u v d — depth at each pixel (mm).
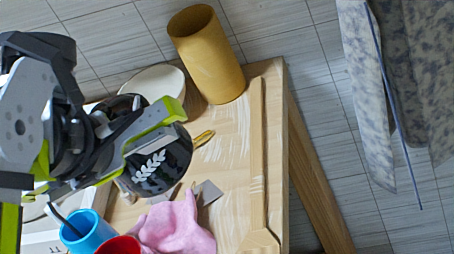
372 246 1833
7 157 496
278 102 1266
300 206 1712
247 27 1307
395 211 1719
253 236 1069
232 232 1101
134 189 780
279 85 1296
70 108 580
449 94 1281
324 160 1583
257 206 1104
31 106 526
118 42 1341
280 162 1167
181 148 779
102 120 664
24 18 1303
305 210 1723
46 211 1172
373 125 1253
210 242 1090
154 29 1315
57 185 599
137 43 1341
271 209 1107
